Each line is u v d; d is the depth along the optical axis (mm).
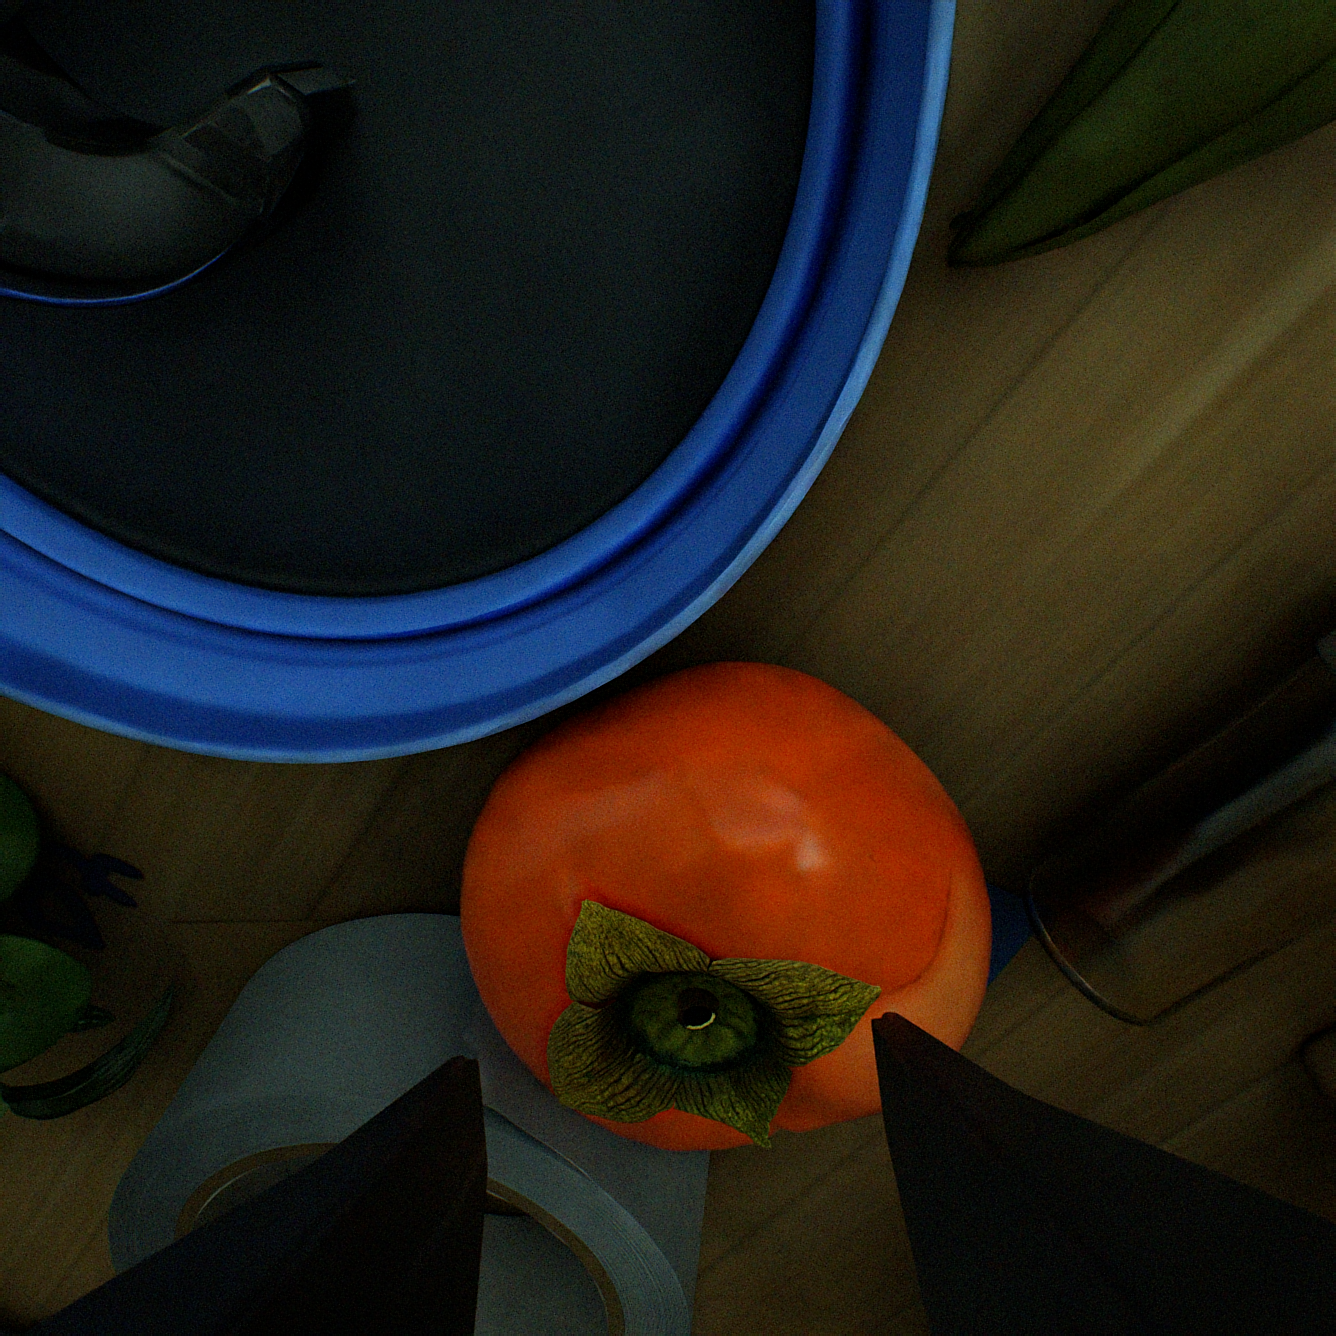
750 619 180
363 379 164
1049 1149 73
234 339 164
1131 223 145
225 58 144
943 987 149
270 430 171
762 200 147
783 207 147
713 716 149
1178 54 115
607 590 165
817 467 131
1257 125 117
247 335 163
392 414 167
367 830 214
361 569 183
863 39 130
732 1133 165
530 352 159
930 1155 89
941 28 108
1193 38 114
